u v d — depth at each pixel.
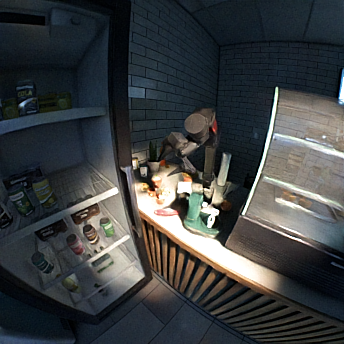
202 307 0.783
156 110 1.208
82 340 0.434
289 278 0.293
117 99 0.317
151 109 1.160
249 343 0.453
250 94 1.715
